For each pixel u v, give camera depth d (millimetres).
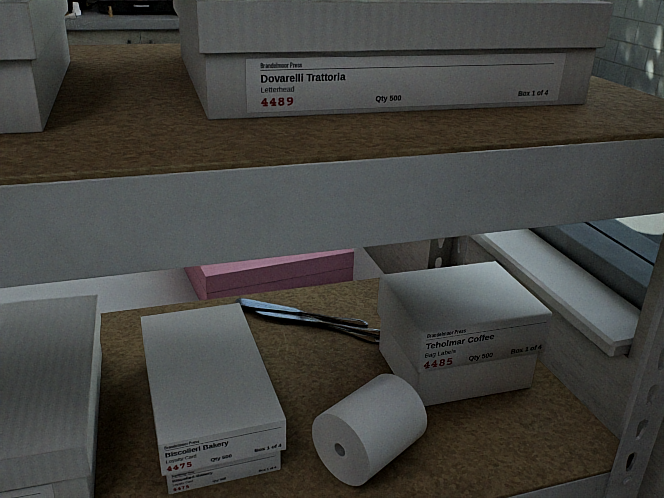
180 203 359
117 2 2846
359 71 446
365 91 454
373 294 866
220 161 359
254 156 368
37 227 341
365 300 852
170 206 358
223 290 1092
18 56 370
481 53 466
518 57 475
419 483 574
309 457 598
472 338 637
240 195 368
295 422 639
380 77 452
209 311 704
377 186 393
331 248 402
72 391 555
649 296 648
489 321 635
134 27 2773
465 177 409
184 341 652
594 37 481
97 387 652
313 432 580
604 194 451
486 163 409
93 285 1098
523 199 431
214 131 409
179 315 695
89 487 526
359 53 441
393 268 1289
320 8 417
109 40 2802
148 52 642
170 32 2863
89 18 2747
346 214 394
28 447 495
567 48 484
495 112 476
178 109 454
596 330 699
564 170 431
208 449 541
